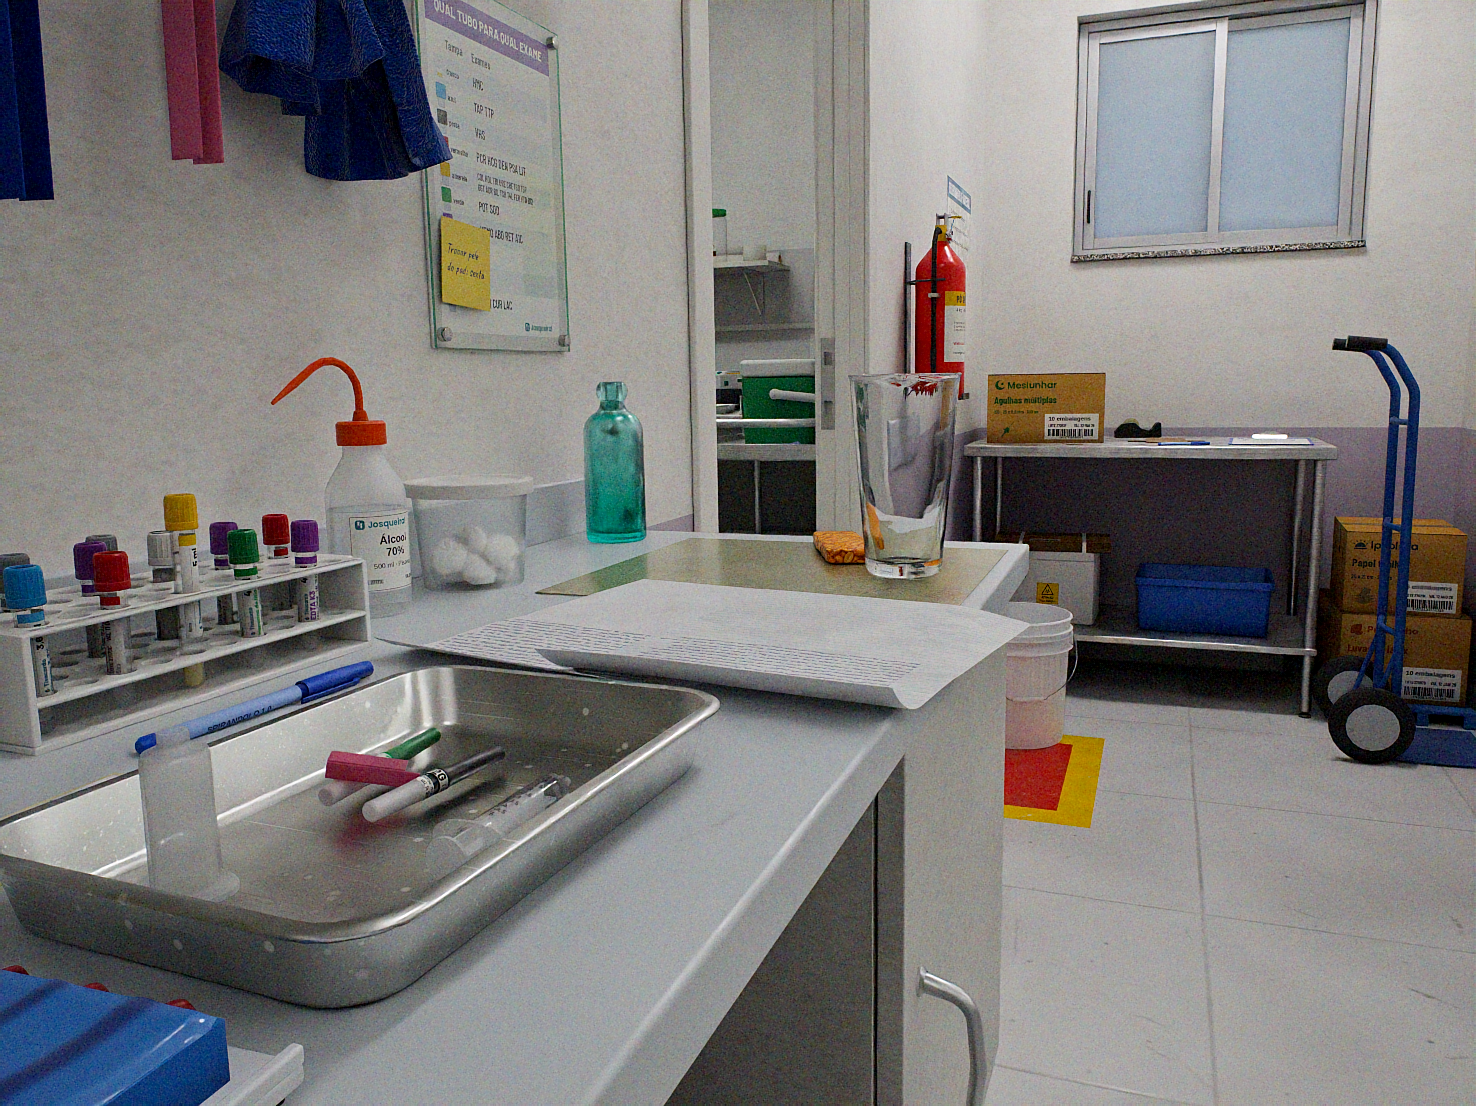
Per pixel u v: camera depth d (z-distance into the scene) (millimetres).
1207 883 2216
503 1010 297
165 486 735
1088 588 3565
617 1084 273
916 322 2762
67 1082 223
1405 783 2732
